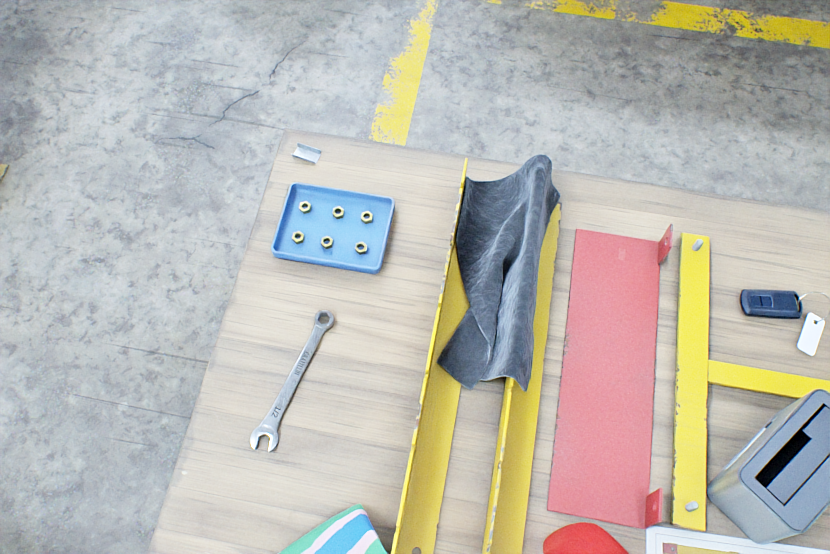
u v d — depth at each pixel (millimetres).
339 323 851
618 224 905
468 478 774
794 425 713
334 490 770
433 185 932
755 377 807
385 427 798
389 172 941
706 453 784
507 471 774
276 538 750
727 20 2194
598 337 838
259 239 900
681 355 818
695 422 786
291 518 758
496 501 702
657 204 917
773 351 832
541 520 755
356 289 870
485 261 866
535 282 814
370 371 826
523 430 793
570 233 900
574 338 838
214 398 814
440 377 819
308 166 946
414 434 731
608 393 810
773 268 878
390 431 797
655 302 856
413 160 948
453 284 868
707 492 763
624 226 904
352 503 764
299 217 910
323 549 719
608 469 774
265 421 797
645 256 882
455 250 888
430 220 910
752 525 723
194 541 749
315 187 915
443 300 860
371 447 789
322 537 724
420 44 2163
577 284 867
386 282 874
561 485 767
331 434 796
